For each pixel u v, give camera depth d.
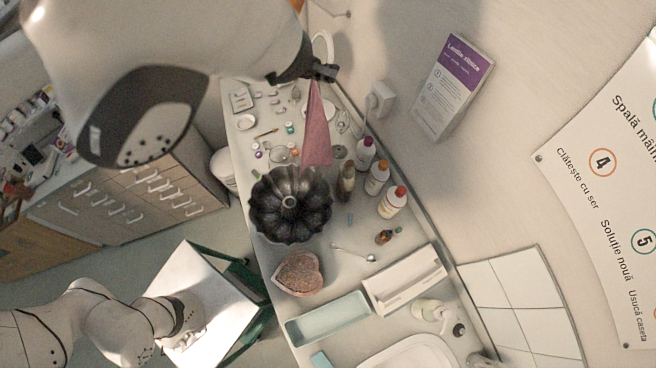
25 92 0.065
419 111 0.452
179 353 0.436
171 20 0.063
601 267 0.145
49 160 0.542
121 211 0.898
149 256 1.211
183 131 0.129
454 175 0.467
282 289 0.514
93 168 0.586
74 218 0.717
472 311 0.479
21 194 0.412
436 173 0.531
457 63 0.319
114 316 0.220
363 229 0.658
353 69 0.759
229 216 1.421
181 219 1.260
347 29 0.677
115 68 0.063
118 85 0.068
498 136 0.319
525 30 0.197
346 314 0.522
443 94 0.374
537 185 0.262
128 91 0.073
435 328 0.491
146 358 0.215
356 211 0.689
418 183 0.628
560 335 0.200
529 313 0.285
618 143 0.117
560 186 0.215
